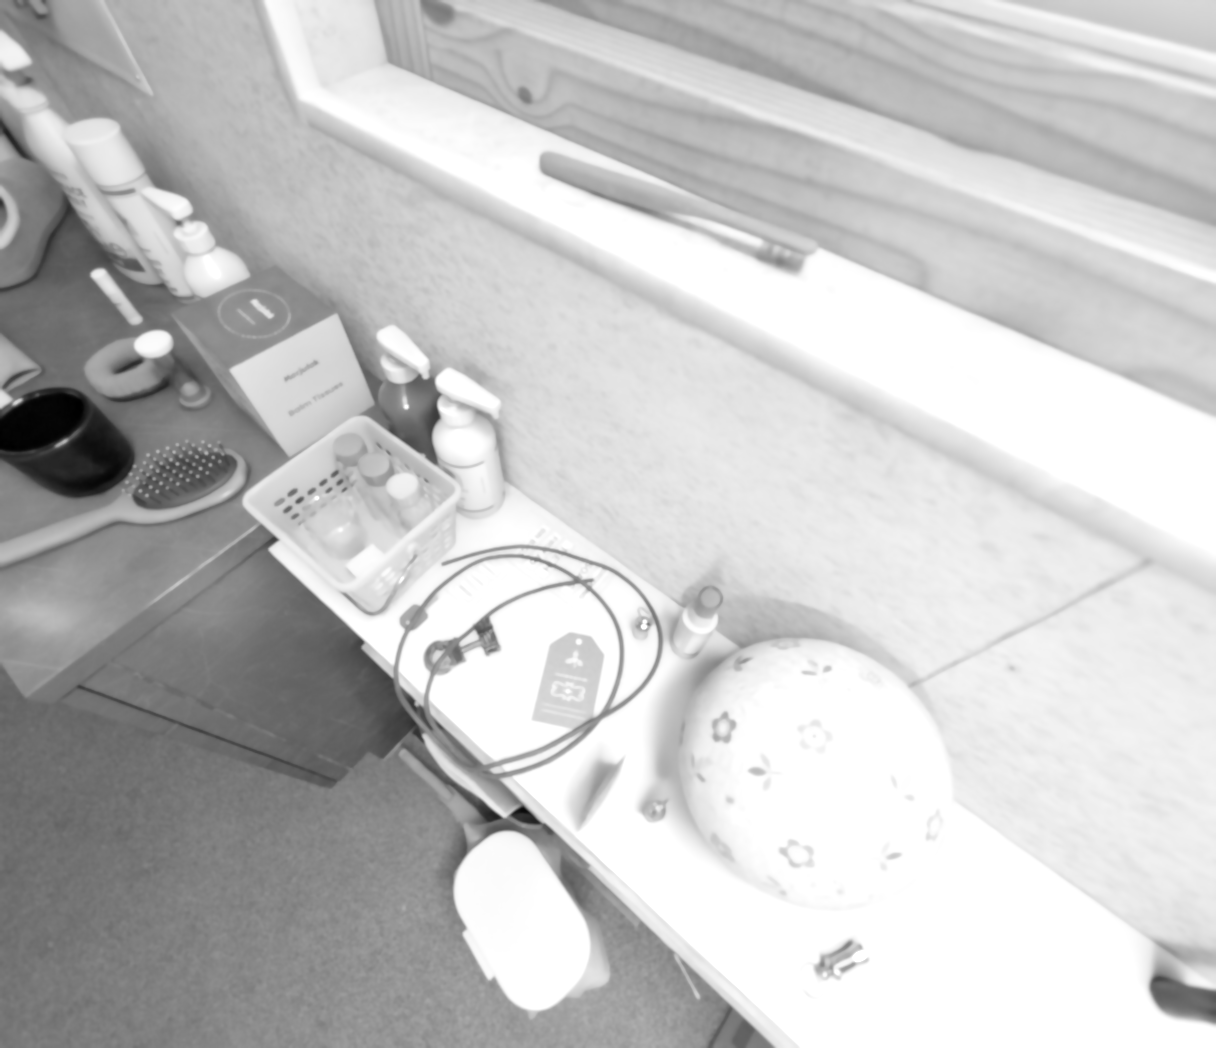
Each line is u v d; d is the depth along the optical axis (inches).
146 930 40.45
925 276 11.52
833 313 11.33
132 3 18.24
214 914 41.05
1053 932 16.59
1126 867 15.13
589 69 13.15
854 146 10.87
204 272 22.40
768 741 13.11
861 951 15.80
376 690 38.46
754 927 16.47
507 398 19.78
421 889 42.19
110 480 21.98
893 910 16.78
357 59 16.39
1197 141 9.25
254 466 23.34
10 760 46.13
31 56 27.57
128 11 18.74
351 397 24.07
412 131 14.78
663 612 21.67
